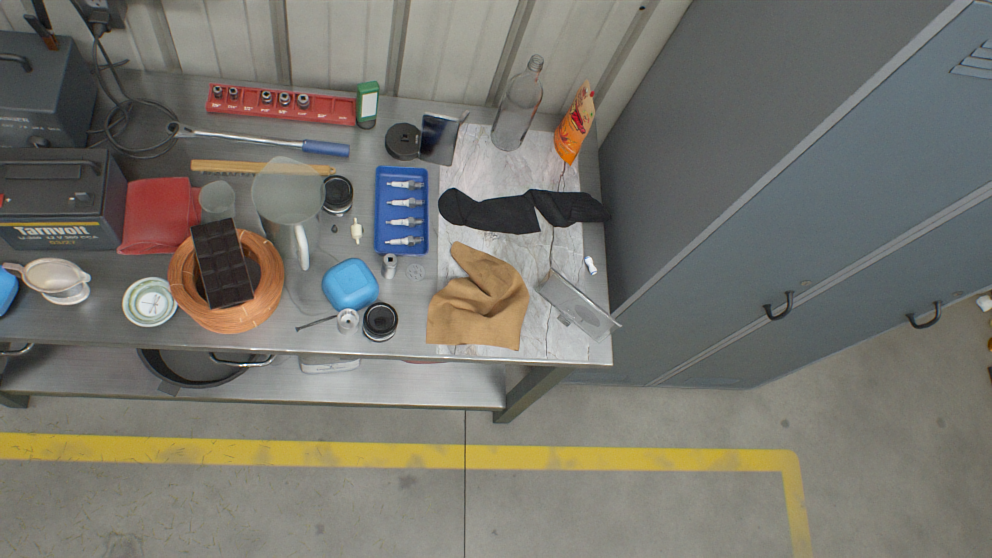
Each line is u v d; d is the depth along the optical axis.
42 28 1.225
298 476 2.091
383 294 1.445
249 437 2.102
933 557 2.413
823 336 1.860
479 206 1.548
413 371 2.072
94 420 2.029
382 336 1.362
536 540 2.165
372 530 2.080
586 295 1.539
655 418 2.388
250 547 1.996
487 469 2.212
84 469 1.978
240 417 2.117
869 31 0.857
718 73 1.229
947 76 0.848
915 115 0.925
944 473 2.540
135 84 1.498
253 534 2.010
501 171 1.604
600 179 1.803
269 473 2.077
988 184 1.101
